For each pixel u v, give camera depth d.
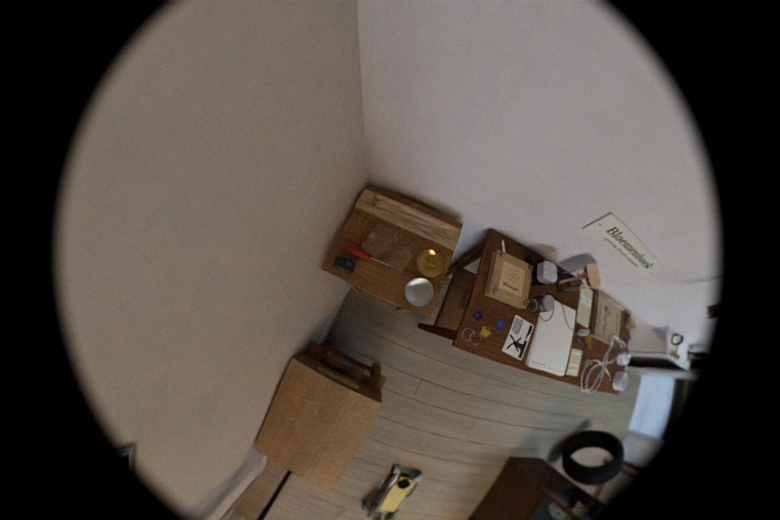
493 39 0.205
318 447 0.631
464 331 0.601
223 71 0.132
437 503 0.829
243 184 0.263
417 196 0.788
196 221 0.203
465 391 1.195
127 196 0.097
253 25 0.118
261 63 0.168
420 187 0.727
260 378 0.553
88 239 0.063
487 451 1.007
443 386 1.210
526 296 0.609
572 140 0.287
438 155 0.546
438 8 0.188
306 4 0.147
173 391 0.195
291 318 0.663
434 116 0.429
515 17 0.150
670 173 0.154
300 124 0.315
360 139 0.581
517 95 0.281
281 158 0.318
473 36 0.216
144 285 0.141
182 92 0.105
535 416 1.091
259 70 0.174
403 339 1.318
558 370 0.541
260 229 0.351
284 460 0.583
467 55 0.256
